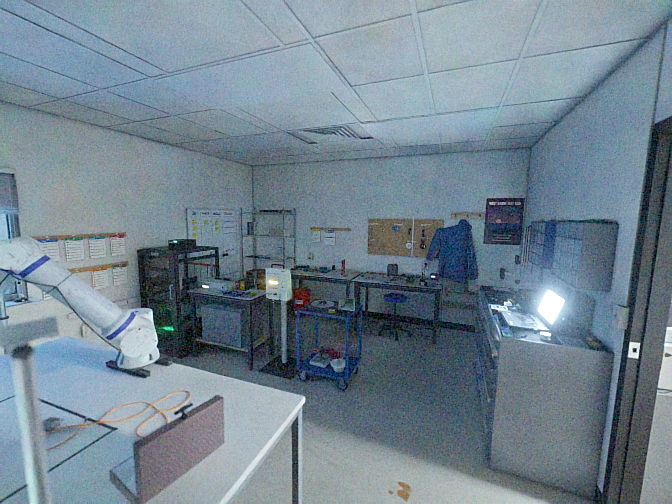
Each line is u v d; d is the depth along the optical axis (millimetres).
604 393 1675
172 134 3384
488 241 4079
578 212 2228
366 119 2791
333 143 3718
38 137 2648
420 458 2034
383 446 2136
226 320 3239
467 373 3152
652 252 1430
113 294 3315
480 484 1840
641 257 1448
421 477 1885
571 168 2417
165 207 3850
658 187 1396
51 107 2566
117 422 1227
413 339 4015
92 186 3064
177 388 1472
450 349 3722
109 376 1574
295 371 3132
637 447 1527
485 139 3455
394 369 3218
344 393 2772
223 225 4824
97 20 1406
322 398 2692
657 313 1438
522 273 3851
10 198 2474
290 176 5154
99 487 935
